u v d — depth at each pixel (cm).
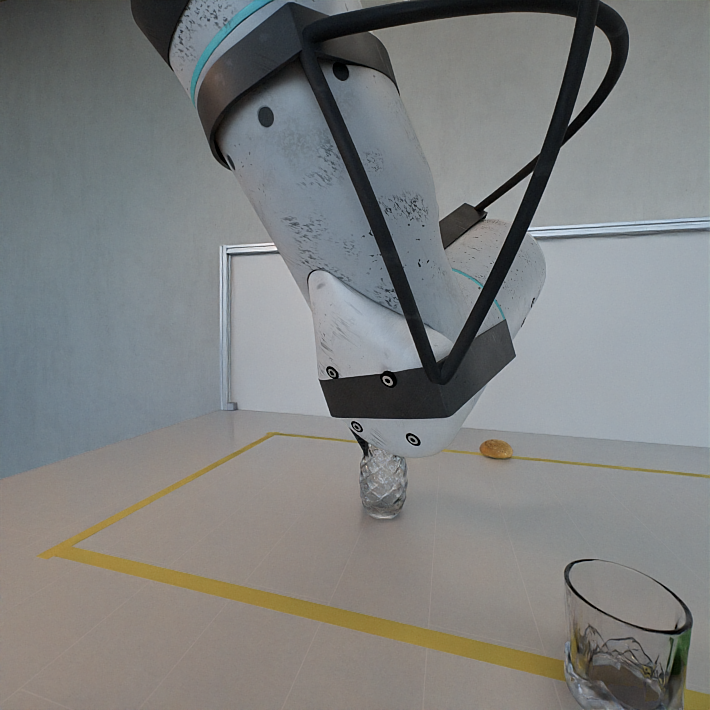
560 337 104.5
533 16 122.3
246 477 71.0
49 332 185.3
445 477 72.6
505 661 31.5
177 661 31.0
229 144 17.9
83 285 178.2
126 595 38.7
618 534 52.4
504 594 39.8
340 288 18.5
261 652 32.1
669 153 113.9
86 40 171.8
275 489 65.7
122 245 171.0
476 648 32.8
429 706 27.6
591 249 101.6
